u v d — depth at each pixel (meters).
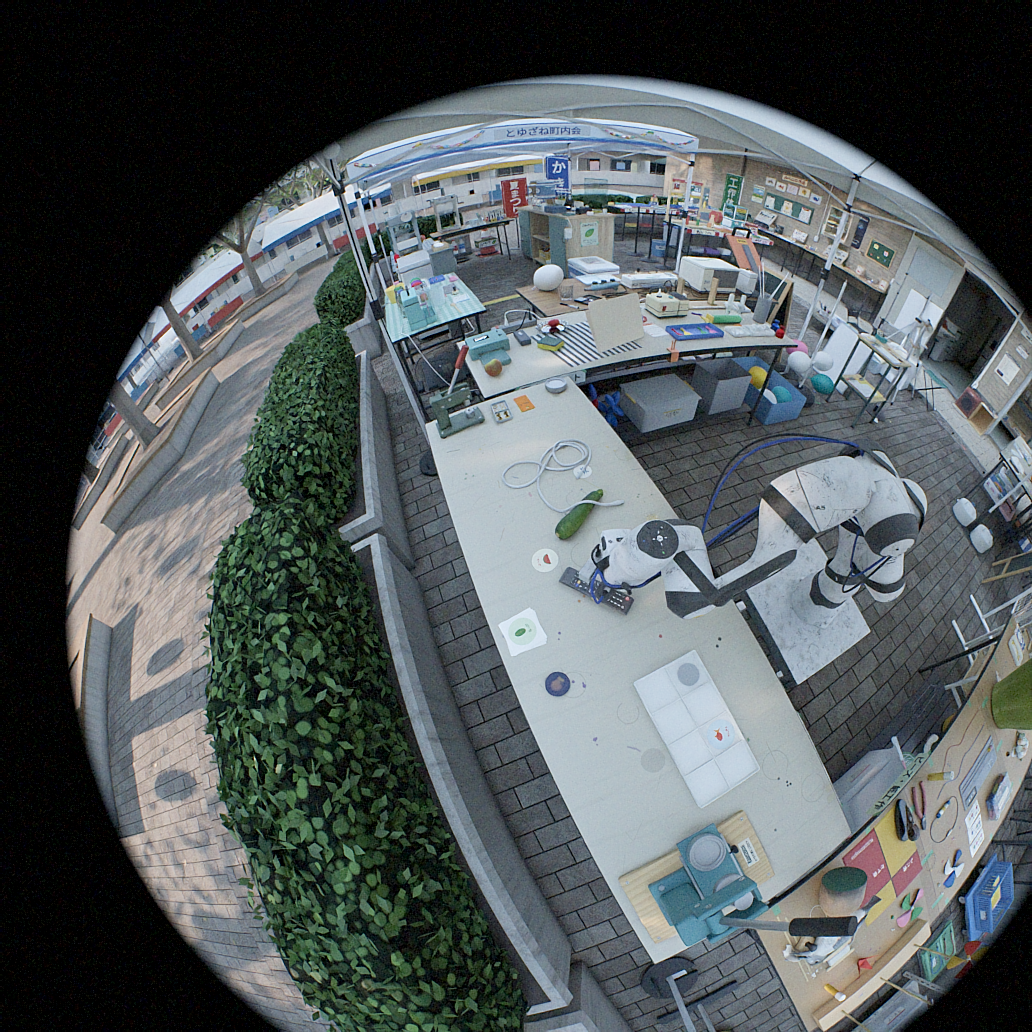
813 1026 0.401
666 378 1.895
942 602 1.684
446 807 0.911
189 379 3.442
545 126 1.040
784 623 1.016
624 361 1.328
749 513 0.626
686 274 1.689
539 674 0.832
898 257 2.370
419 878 0.629
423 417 2.188
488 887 0.821
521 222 3.144
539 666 0.839
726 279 1.641
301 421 0.988
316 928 0.364
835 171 0.701
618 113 0.510
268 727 0.536
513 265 3.631
